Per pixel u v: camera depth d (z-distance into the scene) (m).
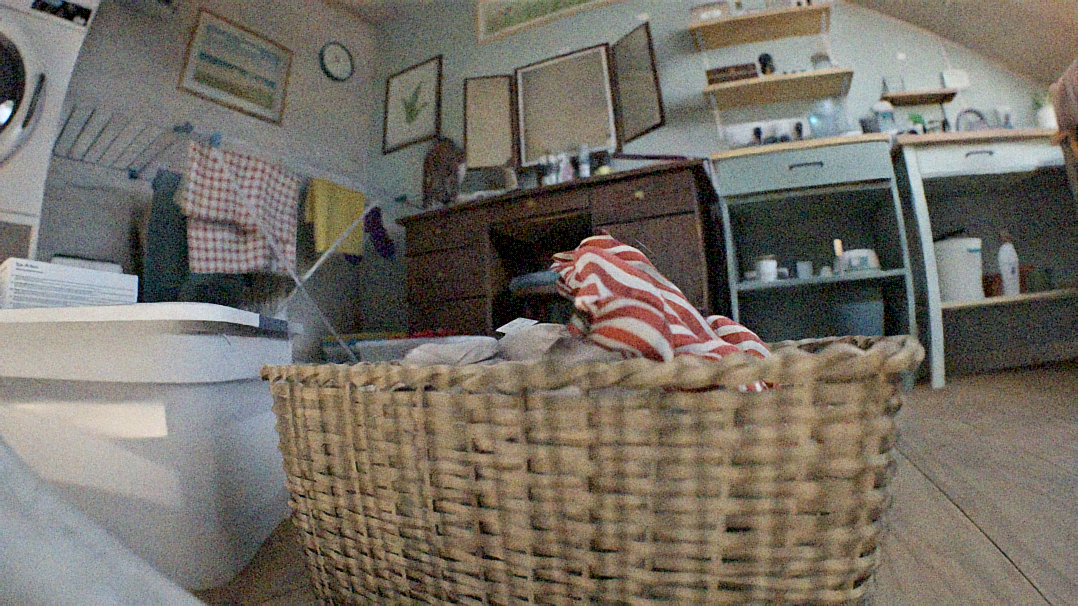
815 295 1.600
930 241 1.172
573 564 0.211
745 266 1.728
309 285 2.343
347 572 0.290
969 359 1.320
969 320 1.334
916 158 1.205
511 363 0.223
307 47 2.338
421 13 2.656
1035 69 1.107
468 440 0.237
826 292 1.581
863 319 1.286
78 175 1.275
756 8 1.602
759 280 1.420
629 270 0.266
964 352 1.336
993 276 1.199
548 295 1.630
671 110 1.927
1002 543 0.255
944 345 1.378
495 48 2.368
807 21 1.561
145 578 0.109
